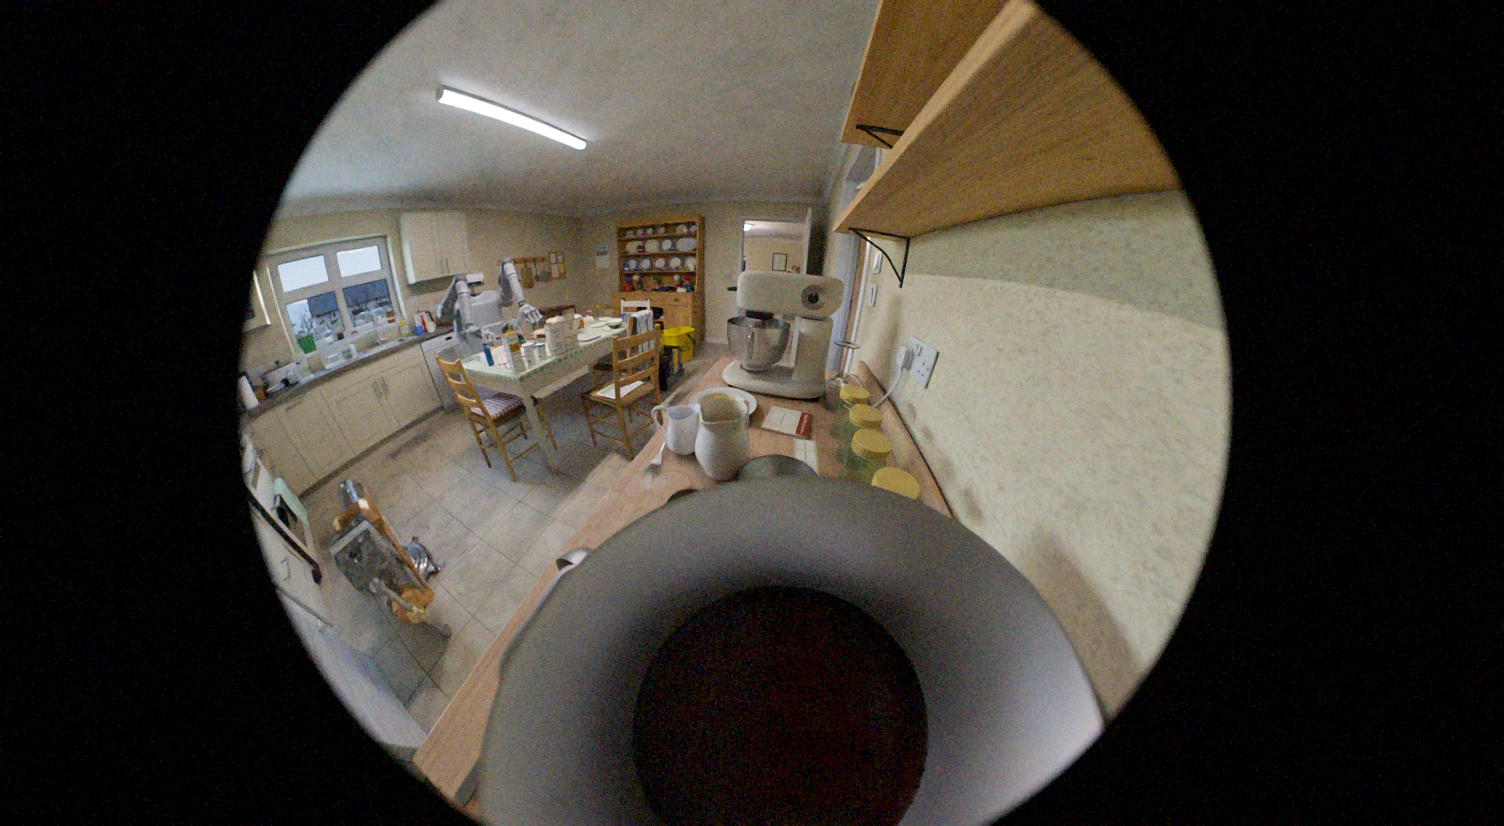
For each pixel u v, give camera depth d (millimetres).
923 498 376
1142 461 78
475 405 1181
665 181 2700
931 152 166
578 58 619
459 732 81
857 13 401
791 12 453
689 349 3583
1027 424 216
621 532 157
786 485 213
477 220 2187
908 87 287
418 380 1662
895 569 194
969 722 82
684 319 3901
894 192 298
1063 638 65
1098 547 99
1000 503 236
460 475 1388
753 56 730
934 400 449
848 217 507
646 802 69
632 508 391
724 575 226
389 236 1272
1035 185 138
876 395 707
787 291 678
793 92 993
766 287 689
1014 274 238
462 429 1860
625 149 1730
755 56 729
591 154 1719
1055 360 180
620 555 154
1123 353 101
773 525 223
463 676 465
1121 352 103
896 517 193
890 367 705
